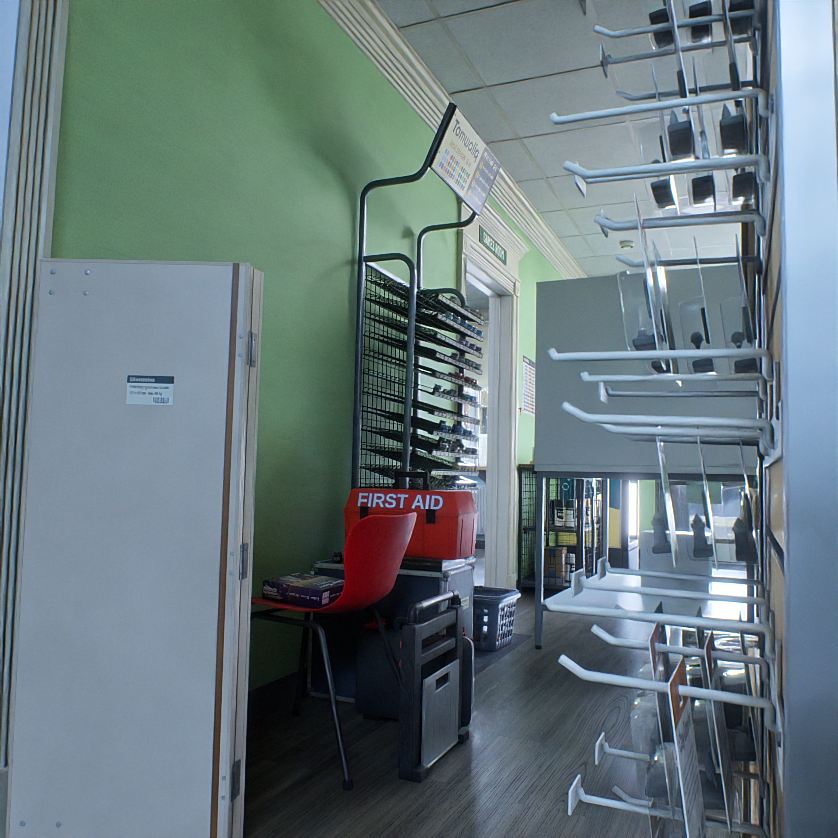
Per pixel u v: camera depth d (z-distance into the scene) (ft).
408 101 11.910
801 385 1.056
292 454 8.837
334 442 9.745
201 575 5.161
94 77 6.140
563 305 11.973
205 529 5.184
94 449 5.216
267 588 7.301
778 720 1.215
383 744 7.441
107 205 6.270
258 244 8.242
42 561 5.155
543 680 9.964
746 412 10.694
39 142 5.588
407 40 10.974
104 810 5.037
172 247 6.992
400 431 11.035
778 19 1.105
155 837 5.028
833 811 0.999
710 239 19.641
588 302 11.803
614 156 14.761
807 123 1.078
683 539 12.975
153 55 6.765
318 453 9.377
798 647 1.032
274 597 7.268
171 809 5.043
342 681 8.799
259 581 8.213
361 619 8.763
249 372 5.412
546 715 8.479
